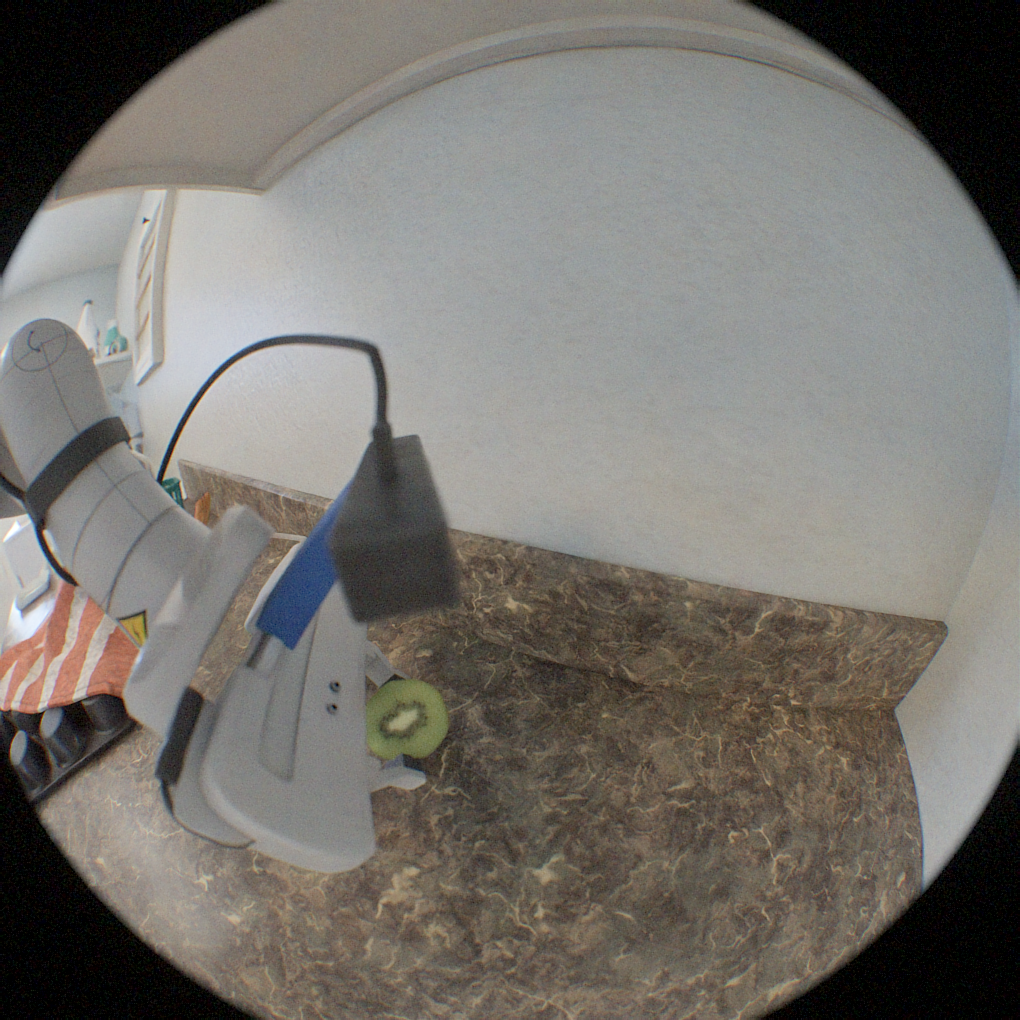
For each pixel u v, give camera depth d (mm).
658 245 139
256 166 171
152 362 462
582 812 150
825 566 161
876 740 122
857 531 143
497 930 82
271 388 315
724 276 132
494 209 163
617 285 159
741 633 187
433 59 88
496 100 118
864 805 81
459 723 213
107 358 511
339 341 96
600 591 220
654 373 172
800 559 169
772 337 134
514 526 251
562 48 75
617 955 61
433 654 273
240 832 56
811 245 97
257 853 93
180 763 57
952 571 98
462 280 192
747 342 142
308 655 151
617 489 208
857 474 133
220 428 412
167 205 285
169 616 66
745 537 183
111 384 851
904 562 126
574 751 191
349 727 133
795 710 184
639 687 238
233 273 279
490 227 170
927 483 103
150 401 654
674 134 98
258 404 337
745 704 204
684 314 151
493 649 281
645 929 73
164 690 57
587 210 145
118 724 116
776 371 140
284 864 94
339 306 237
